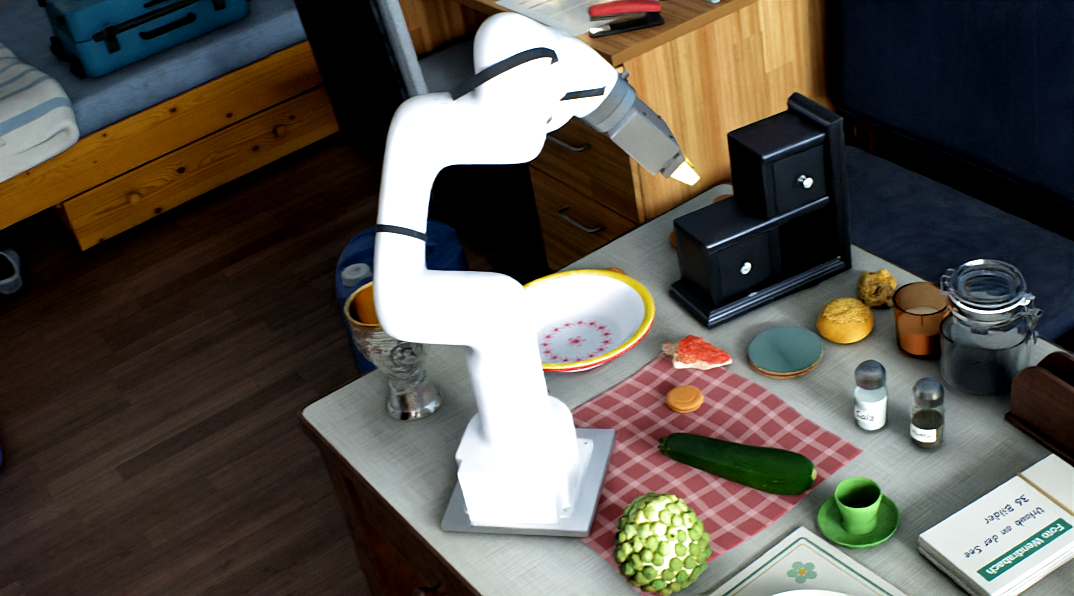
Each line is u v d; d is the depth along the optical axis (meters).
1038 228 2.366
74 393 3.217
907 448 1.525
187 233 3.776
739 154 1.749
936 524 1.421
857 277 1.811
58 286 3.660
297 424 2.971
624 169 2.688
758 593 1.383
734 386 1.667
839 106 2.766
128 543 2.735
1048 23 2.207
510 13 1.437
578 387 1.719
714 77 2.691
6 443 3.095
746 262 1.766
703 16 2.606
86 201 3.681
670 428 1.624
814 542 1.427
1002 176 2.461
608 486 1.559
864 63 2.624
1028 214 2.575
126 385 3.208
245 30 3.795
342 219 3.686
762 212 1.755
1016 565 1.317
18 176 3.531
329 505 2.733
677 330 1.782
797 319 1.758
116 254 3.750
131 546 2.726
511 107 1.418
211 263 3.614
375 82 2.929
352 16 2.827
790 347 1.693
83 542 2.760
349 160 3.968
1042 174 2.353
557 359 1.765
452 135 1.440
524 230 3.478
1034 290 2.216
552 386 1.730
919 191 2.520
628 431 1.633
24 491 2.934
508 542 1.512
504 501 1.500
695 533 1.376
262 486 2.817
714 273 1.749
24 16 4.286
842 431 1.568
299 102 3.950
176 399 3.125
